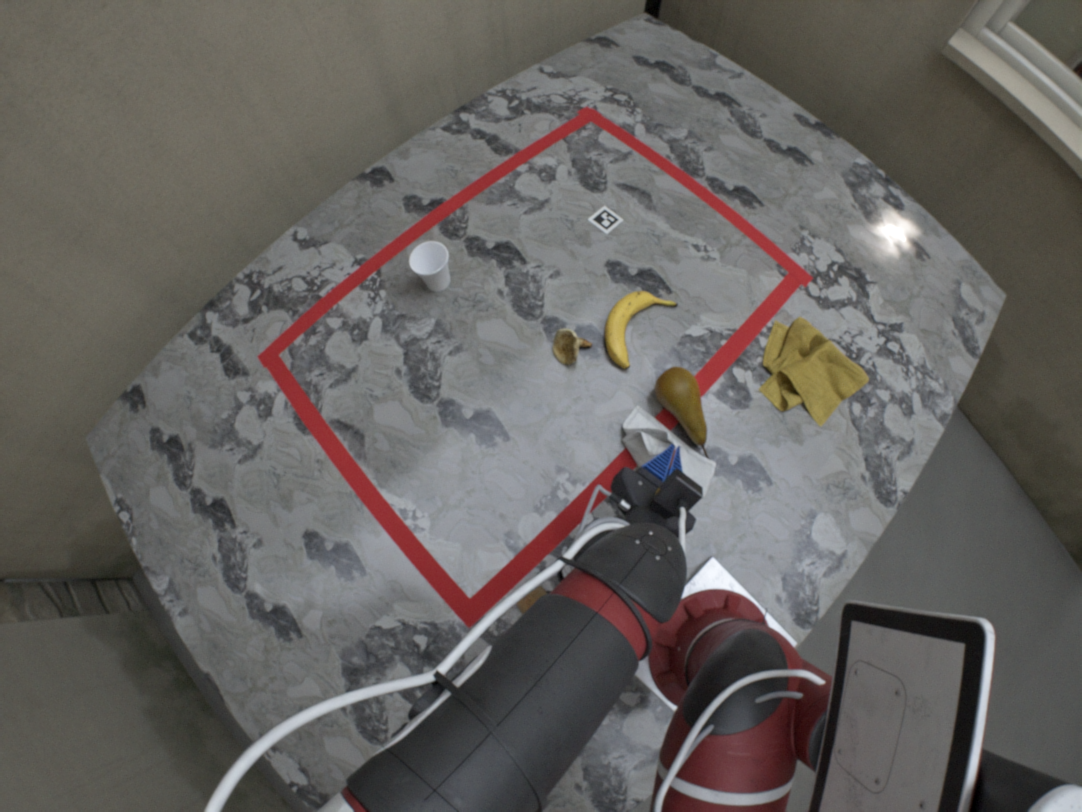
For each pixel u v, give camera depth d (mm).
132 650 1192
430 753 208
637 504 575
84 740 789
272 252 916
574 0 1105
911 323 852
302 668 698
